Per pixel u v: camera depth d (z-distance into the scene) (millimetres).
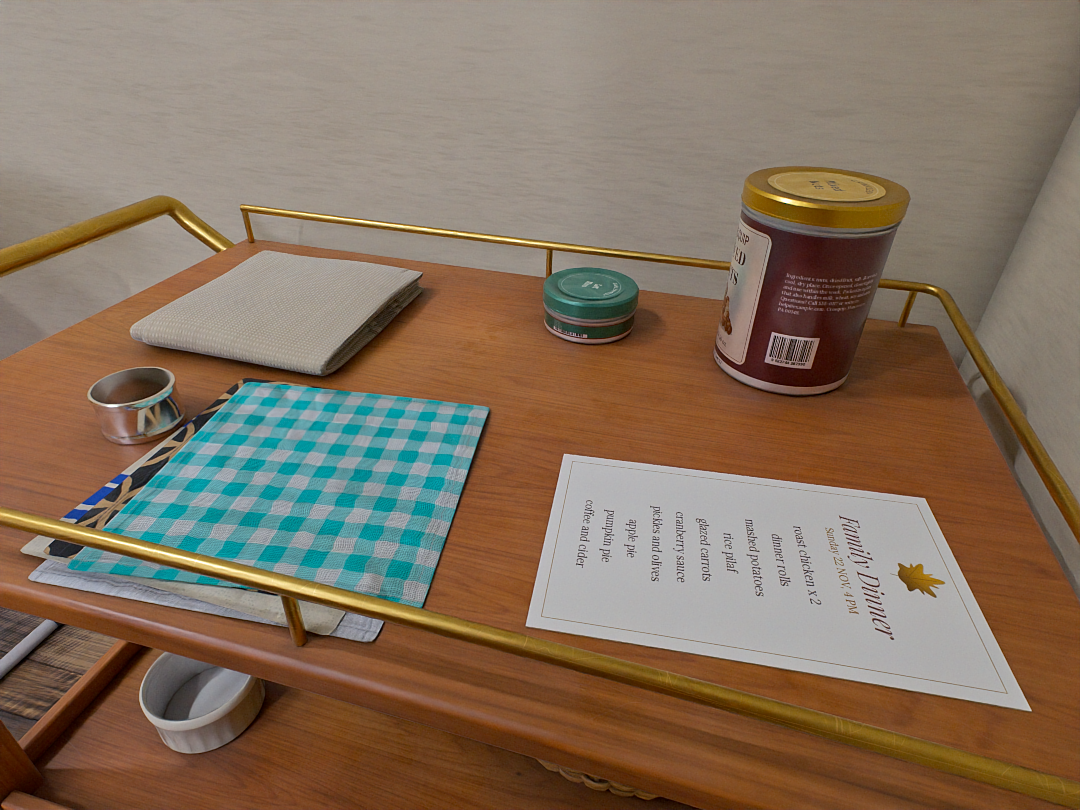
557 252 672
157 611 295
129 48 684
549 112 602
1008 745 253
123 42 682
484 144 634
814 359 438
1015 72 499
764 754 247
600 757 246
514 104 607
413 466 376
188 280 600
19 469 375
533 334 527
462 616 295
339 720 579
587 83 581
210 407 424
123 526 333
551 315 518
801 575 319
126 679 609
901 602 307
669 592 308
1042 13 479
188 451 384
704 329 541
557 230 659
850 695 268
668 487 371
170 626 289
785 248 407
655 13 540
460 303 573
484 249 693
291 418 414
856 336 443
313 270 561
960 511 362
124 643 616
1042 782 204
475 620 294
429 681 268
